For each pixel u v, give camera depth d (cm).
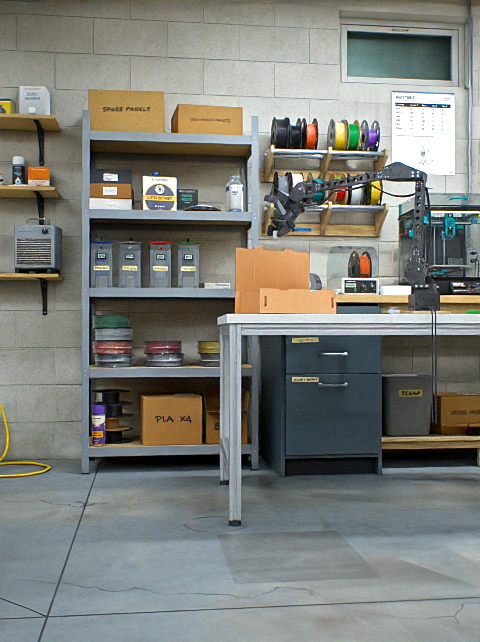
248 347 434.0
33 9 421.1
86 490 339.3
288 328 280.3
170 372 383.7
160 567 229.0
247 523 281.3
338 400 370.9
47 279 412.2
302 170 439.1
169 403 387.1
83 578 218.9
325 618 188.5
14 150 419.0
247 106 435.3
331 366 370.7
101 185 392.3
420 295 286.3
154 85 428.9
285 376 369.0
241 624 184.6
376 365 373.5
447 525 278.4
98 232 424.1
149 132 383.9
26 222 407.1
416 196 291.1
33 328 419.1
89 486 348.0
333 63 441.7
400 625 184.0
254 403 388.5
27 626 183.4
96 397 422.8
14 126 411.3
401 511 299.9
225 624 184.6
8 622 185.9
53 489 341.4
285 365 369.1
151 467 396.3
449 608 195.2
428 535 264.8
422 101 447.8
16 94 419.8
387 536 263.5
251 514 295.0
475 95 452.2
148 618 188.5
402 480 361.9
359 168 442.9
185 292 385.1
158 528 274.2
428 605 197.4
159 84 429.2
